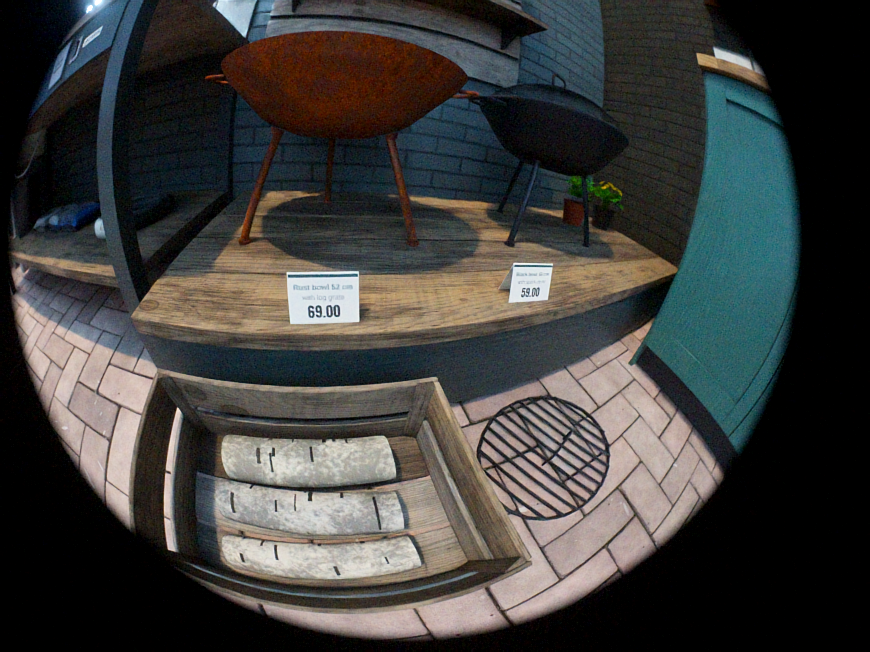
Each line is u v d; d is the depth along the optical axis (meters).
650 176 0.858
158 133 0.626
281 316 0.306
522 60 0.888
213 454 0.239
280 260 0.434
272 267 0.408
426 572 0.127
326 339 0.298
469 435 0.390
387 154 0.935
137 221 0.395
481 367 0.411
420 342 0.338
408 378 0.371
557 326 0.433
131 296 0.267
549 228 0.864
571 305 0.413
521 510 0.226
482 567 0.101
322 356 0.312
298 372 0.314
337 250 0.500
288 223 0.594
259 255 0.437
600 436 0.337
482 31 0.785
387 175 0.967
